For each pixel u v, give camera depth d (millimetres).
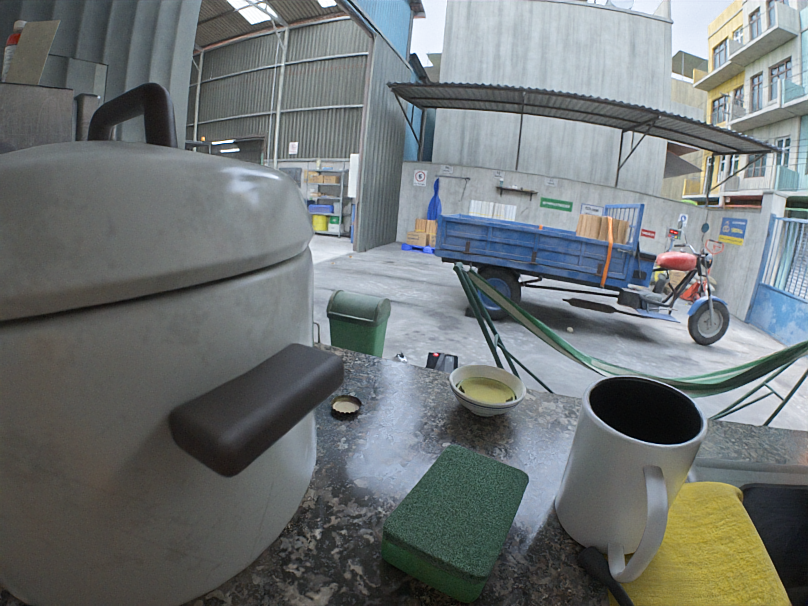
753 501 212
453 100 6107
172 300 88
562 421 328
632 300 2826
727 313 2838
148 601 91
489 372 372
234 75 8067
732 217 4813
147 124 125
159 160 84
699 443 141
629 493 155
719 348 2974
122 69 1568
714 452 266
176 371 90
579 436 189
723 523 175
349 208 8207
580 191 6544
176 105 2101
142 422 83
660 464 143
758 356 2809
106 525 77
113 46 1432
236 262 104
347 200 8163
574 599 148
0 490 54
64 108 400
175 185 85
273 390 108
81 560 72
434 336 2713
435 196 7477
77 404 67
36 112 350
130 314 77
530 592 155
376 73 5223
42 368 59
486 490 199
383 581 161
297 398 111
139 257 76
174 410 90
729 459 253
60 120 401
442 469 216
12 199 50
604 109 4747
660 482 134
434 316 3173
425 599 152
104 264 68
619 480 158
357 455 264
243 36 7676
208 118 8733
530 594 154
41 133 373
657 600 135
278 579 153
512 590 157
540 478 249
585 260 2736
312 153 8104
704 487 216
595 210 6549
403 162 7502
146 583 90
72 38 1150
